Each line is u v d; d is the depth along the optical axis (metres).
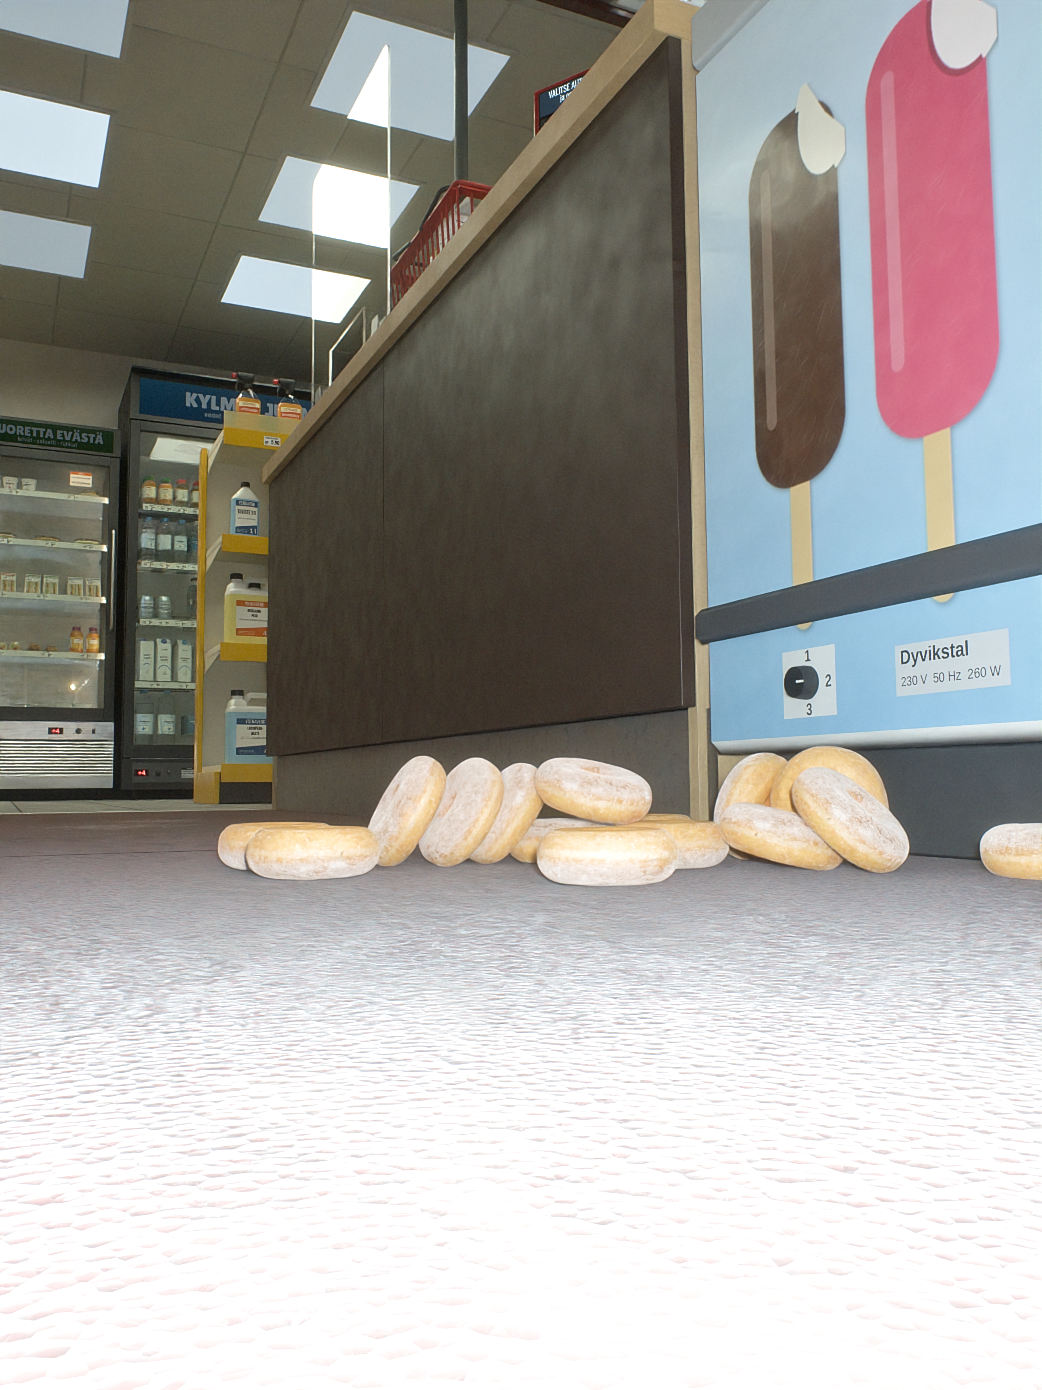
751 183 1.076
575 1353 0.122
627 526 1.268
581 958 0.396
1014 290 0.789
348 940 0.447
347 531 2.312
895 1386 0.114
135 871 0.824
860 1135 0.196
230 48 3.742
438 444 1.836
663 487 1.200
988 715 0.798
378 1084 0.232
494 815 0.827
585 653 1.350
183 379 5.848
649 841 0.669
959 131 0.839
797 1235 0.153
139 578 6.274
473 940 0.445
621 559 1.278
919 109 0.878
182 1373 0.118
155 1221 0.159
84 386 6.295
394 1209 0.163
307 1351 0.122
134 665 5.626
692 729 1.168
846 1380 0.116
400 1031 0.281
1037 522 0.765
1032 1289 0.136
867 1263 0.144
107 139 4.241
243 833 0.810
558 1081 0.233
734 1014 0.299
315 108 4.058
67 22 3.595
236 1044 0.268
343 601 2.324
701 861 0.801
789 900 0.585
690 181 1.215
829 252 0.970
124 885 0.707
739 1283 0.138
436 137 4.248
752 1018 0.293
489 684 1.614
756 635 1.047
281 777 2.910
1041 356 0.766
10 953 0.420
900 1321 0.128
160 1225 0.158
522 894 0.629
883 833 0.735
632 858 0.660
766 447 1.042
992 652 0.796
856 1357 0.120
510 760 1.607
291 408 4.320
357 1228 0.156
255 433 4.171
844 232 0.953
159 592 6.314
